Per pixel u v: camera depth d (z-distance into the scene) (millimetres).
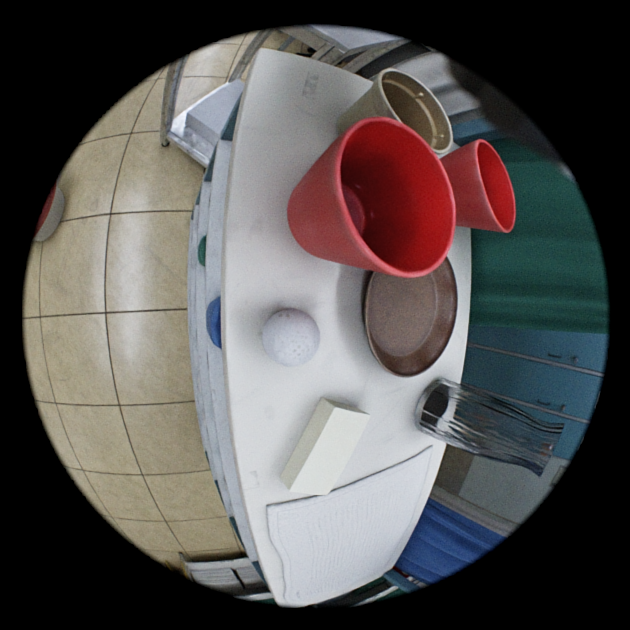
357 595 1062
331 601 923
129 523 905
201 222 568
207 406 627
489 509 1646
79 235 760
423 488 389
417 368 285
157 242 962
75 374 808
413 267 164
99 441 869
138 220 902
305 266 226
